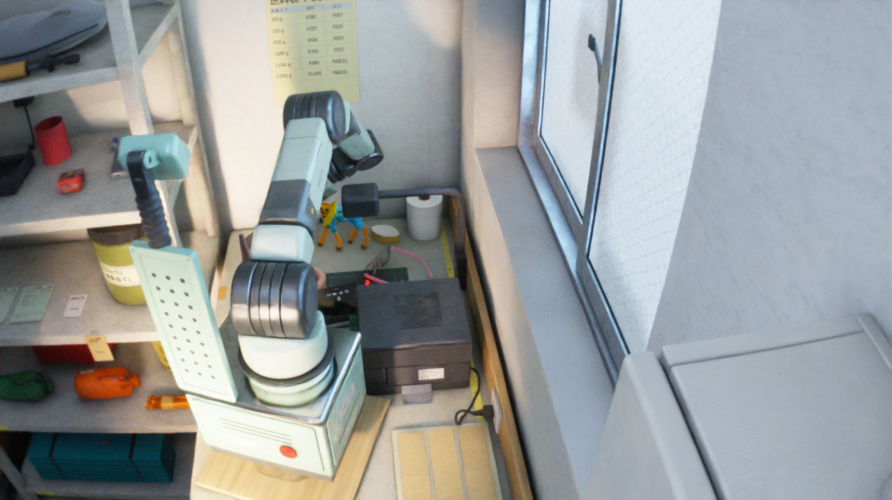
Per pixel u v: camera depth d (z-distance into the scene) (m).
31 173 1.464
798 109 0.342
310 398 1.071
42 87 1.121
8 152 1.560
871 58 0.268
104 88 1.557
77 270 1.705
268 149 1.729
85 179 1.427
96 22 1.203
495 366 1.337
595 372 1.026
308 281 1.025
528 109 1.488
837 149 0.309
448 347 1.326
